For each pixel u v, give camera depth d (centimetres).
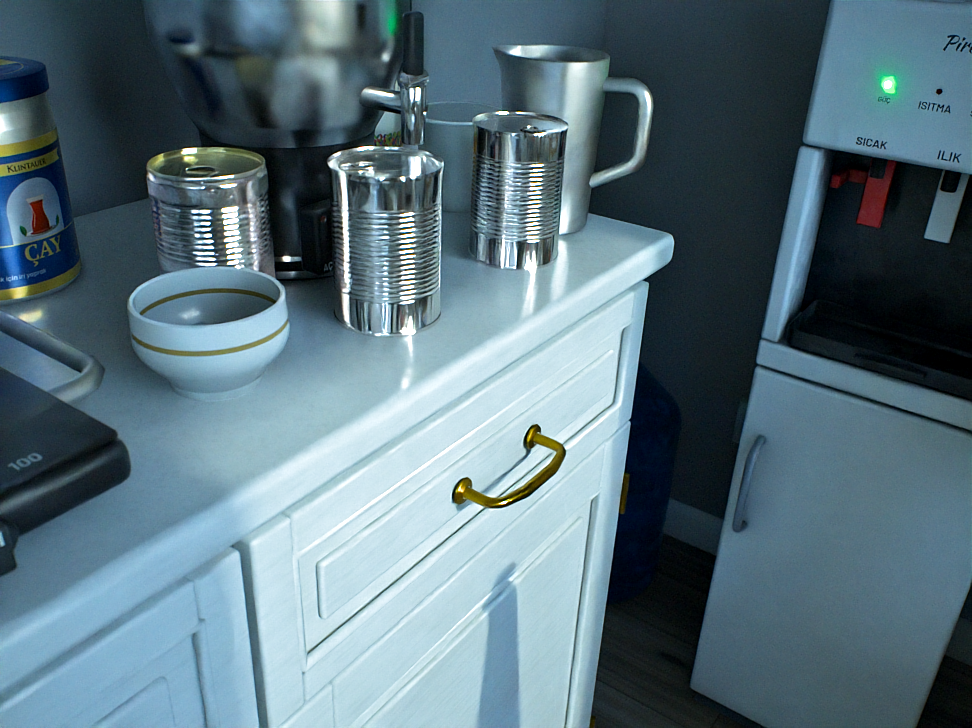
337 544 56.5
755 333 153.2
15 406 43.7
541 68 72.3
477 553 72.0
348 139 67.1
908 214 108.5
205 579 46.3
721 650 134.3
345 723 62.5
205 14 58.5
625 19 146.4
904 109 93.3
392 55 64.9
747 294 151.4
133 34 80.7
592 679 107.1
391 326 60.1
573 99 73.5
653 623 156.4
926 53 90.3
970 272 106.9
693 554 173.4
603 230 81.7
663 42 144.1
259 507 45.7
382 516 59.4
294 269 67.6
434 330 61.8
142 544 40.9
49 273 63.3
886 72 93.0
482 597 74.7
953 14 87.8
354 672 61.4
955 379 100.1
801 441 114.0
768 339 111.7
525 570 81.9
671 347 163.9
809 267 117.8
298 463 47.5
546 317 65.7
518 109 75.0
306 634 56.7
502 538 74.4
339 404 52.5
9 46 72.2
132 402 51.7
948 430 102.8
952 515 106.1
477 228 72.2
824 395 110.0
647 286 83.7
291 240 67.1
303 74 60.7
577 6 140.2
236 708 51.8
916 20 89.7
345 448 50.2
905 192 107.8
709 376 161.5
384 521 59.2
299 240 67.2
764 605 126.7
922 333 112.2
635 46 147.1
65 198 64.0
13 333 53.0
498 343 61.2
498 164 68.5
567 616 93.9
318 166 66.5
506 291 68.3
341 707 61.4
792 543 120.3
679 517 175.2
